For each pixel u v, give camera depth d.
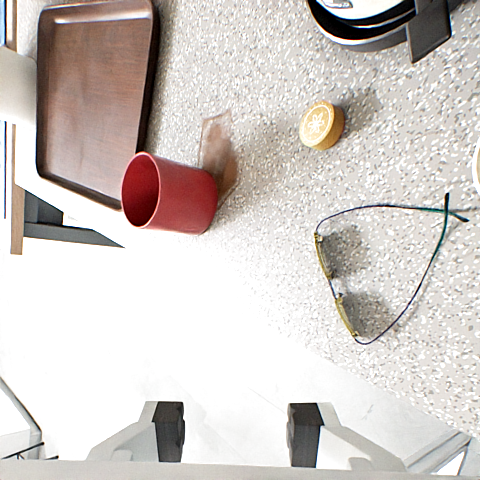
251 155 0.486
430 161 0.359
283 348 1.541
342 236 0.419
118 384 2.448
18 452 3.289
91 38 0.671
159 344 2.097
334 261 0.428
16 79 0.787
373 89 0.384
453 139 0.346
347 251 0.417
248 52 0.473
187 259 0.587
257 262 0.498
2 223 1.094
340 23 0.386
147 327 2.152
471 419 0.362
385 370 0.406
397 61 0.369
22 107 0.816
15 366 3.672
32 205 1.104
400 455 1.289
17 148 0.936
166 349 2.060
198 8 0.516
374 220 0.396
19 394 3.701
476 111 0.334
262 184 0.479
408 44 0.327
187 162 0.562
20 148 0.925
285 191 0.459
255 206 0.490
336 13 0.362
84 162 0.739
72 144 0.758
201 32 0.517
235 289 0.529
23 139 0.908
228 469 0.102
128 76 0.619
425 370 0.381
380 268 0.397
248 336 1.656
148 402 0.151
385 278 0.395
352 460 0.113
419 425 1.237
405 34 0.352
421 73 0.357
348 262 0.418
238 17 0.477
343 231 0.418
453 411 0.370
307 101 0.429
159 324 2.073
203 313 1.828
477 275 0.345
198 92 0.532
